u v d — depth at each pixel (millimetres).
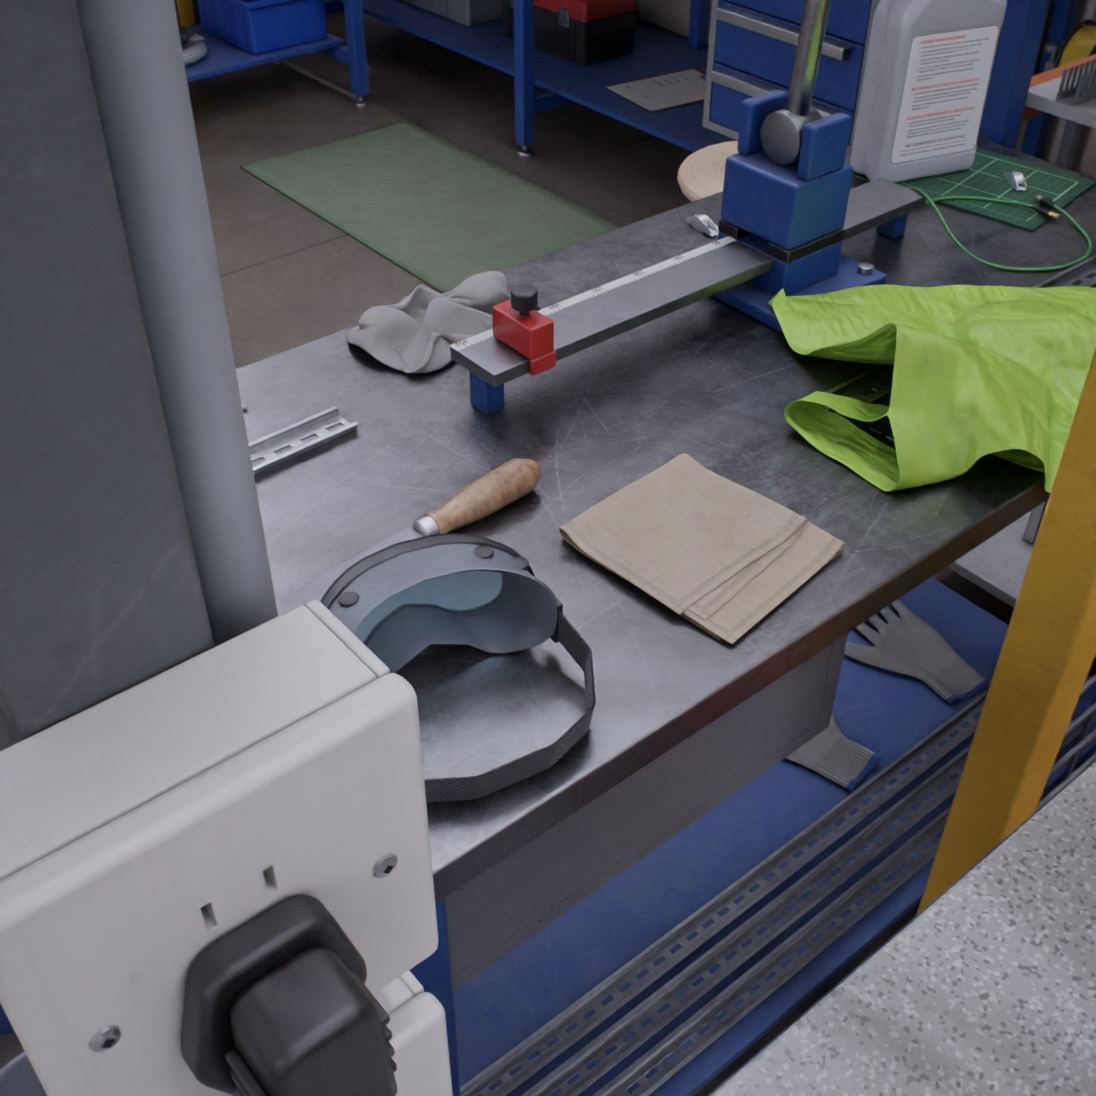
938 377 984
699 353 1142
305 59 4185
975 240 1327
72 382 200
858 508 965
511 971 1370
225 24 3769
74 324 196
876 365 1128
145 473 218
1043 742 945
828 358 1119
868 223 1250
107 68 192
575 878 980
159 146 201
